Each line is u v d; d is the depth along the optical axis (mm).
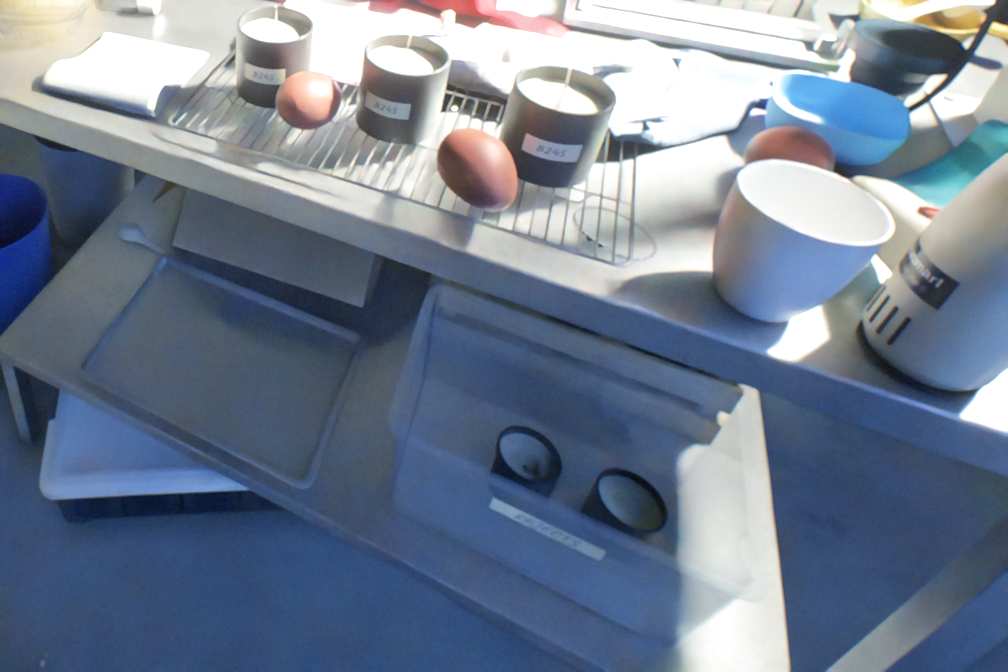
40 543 1258
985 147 635
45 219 1491
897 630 659
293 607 1176
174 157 716
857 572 1218
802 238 482
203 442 1099
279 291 1334
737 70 785
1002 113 703
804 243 482
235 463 1072
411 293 1329
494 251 603
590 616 917
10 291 1472
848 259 479
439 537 990
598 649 890
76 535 1267
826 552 1243
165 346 1235
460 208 646
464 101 754
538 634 903
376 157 707
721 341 535
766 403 1467
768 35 857
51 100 799
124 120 765
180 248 1426
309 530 1269
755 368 533
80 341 1250
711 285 574
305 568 1221
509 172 593
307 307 1303
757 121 751
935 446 500
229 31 926
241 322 1274
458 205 649
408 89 655
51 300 1325
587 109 625
